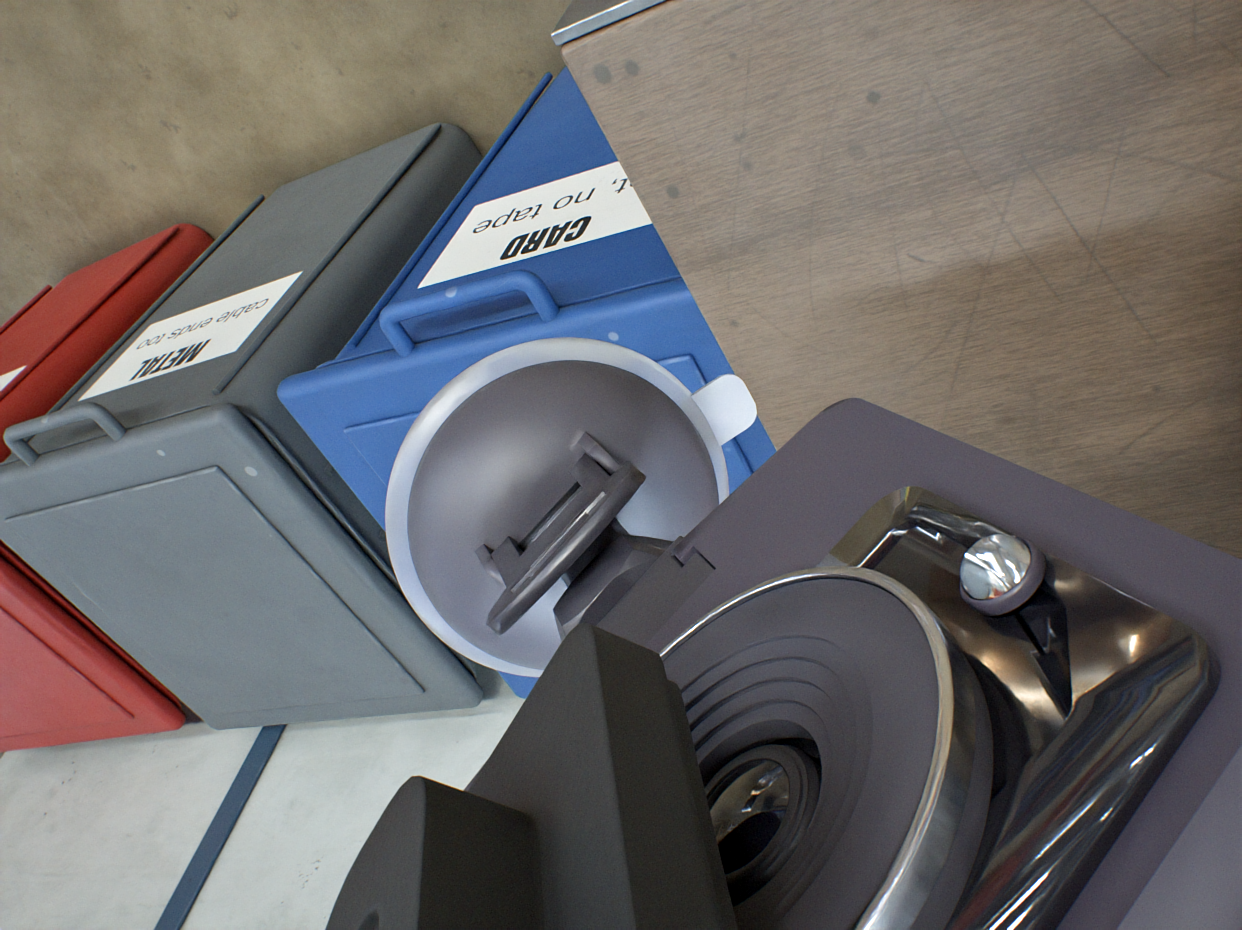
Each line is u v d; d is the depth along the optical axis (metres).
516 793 0.073
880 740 0.069
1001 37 0.399
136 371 1.315
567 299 0.925
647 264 0.911
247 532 1.167
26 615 1.422
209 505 1.151
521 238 1.065
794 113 0.438
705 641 0.091
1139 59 0.393
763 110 0.440
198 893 1.379
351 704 1.370
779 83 0.431
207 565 1.229
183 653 1.377
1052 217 0.441
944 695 0.067
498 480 0.162
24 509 1.254
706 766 0.085
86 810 1.616
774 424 0.550
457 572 0.165
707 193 0.472
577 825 0.062
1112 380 0.485
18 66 1.674
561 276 0.964
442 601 0.170
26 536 1.282
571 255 0.988
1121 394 0.488
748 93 0.437
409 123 1.573
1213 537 0.530
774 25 0.417
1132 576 0.072
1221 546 0.532
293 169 1.677
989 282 0.467
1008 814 0.065
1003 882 0.062
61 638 1.441
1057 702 0.069
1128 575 0.073
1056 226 0.443
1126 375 0.481
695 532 0.119
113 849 1.522
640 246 0.942
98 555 1.271
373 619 1.229
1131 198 0.428
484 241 1.100
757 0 0.412
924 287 0.477
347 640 1.262
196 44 1.571
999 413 0.512
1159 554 0.072
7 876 1.592
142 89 1.647
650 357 0.877
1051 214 0.440
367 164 1.552
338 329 1.240
